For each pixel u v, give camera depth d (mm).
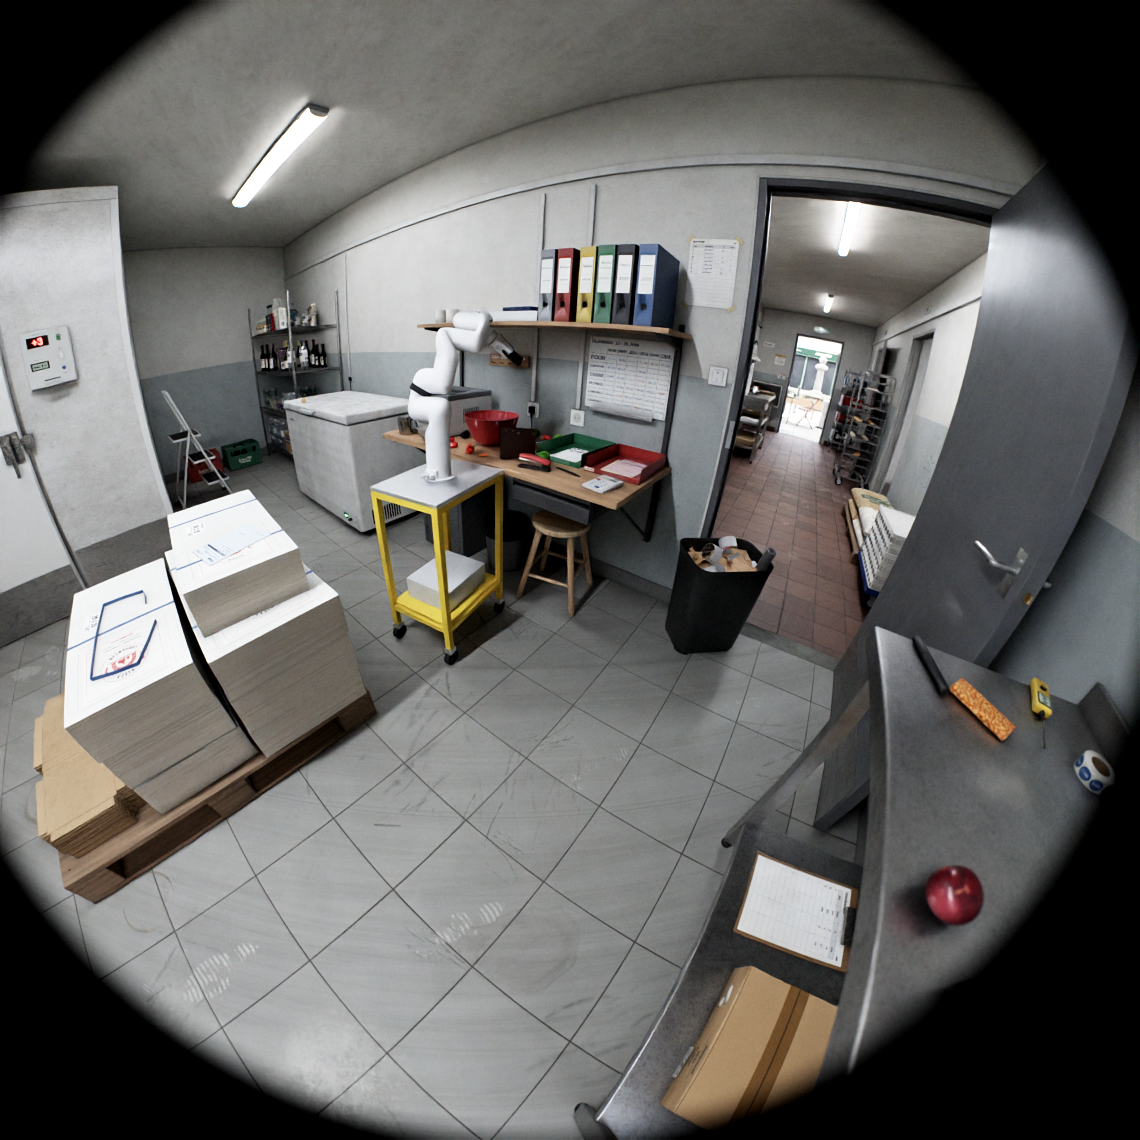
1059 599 442
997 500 603
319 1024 428
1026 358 513
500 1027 493
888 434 3629
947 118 546
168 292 2647
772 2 483
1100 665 287
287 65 789
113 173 1026
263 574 917
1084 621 355
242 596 881
